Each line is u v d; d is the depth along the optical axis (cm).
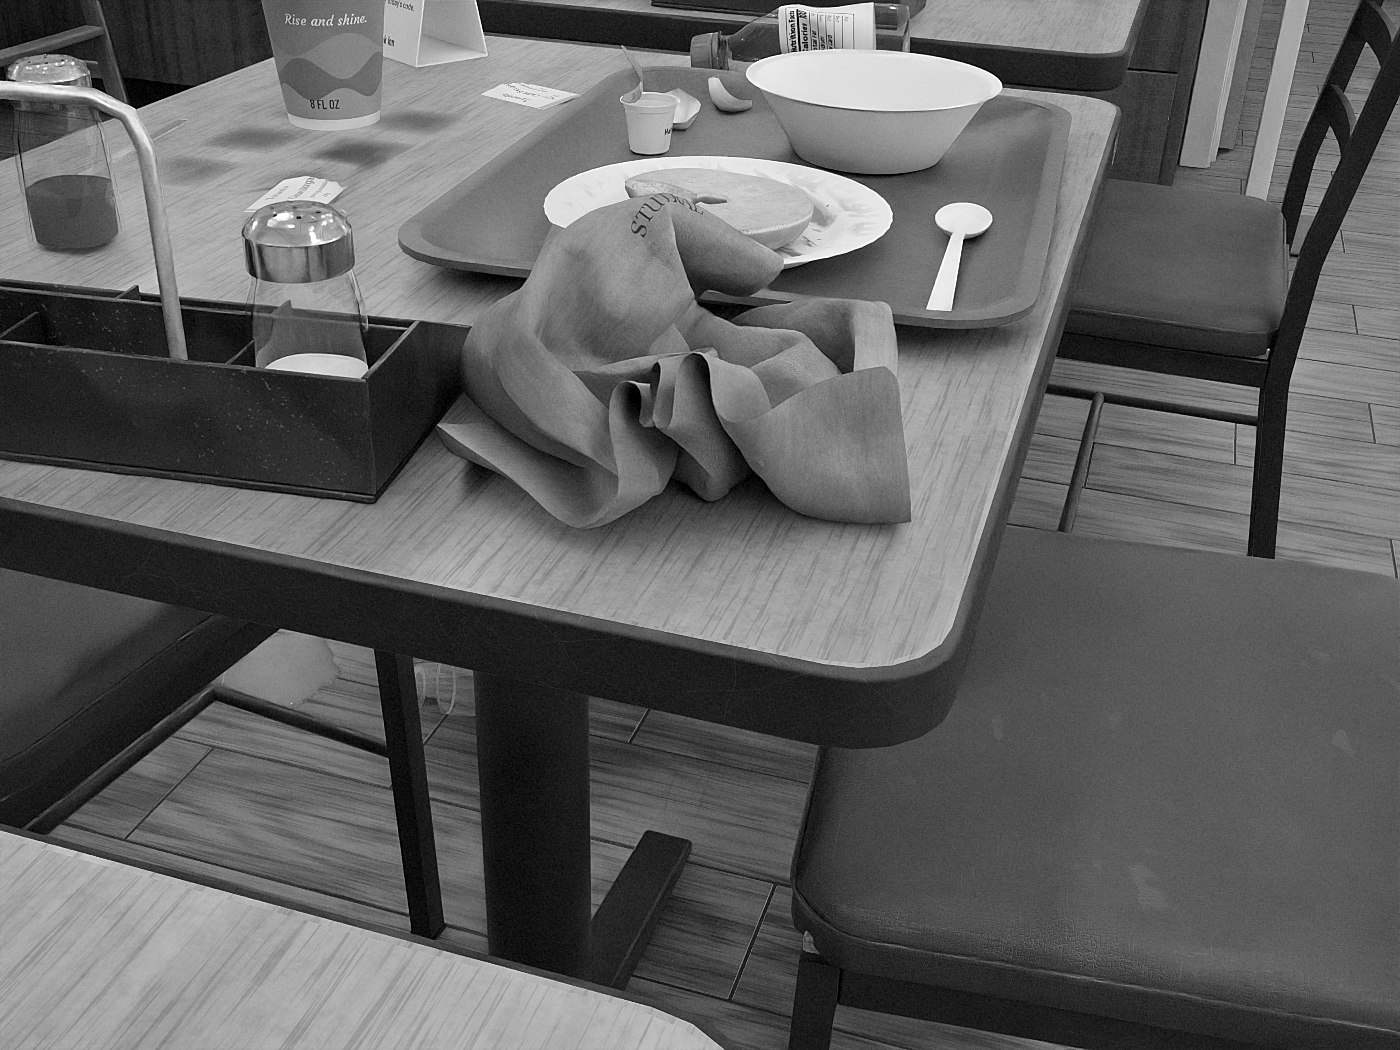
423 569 49.4
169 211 80.1
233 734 159.8
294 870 142.2
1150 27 284.7
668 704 47.4
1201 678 90.6
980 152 93.3
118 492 53.3
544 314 52.7
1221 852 76.8
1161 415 235.3
